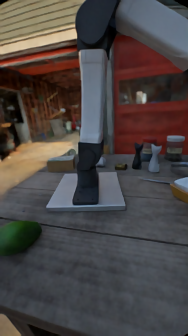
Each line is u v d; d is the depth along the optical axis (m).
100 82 0.296
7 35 2.245
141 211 0.337
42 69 4.028
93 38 0.252
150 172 0.544
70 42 2.112
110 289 0.192
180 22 0.234
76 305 0.179
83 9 0.238
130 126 2.485
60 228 0.304
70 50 2.253
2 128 4.384
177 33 0.241
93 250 0.249
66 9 1.938
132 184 0.465
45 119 6.881
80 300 0.183
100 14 0.236
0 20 2.173
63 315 0.170
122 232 0.282
